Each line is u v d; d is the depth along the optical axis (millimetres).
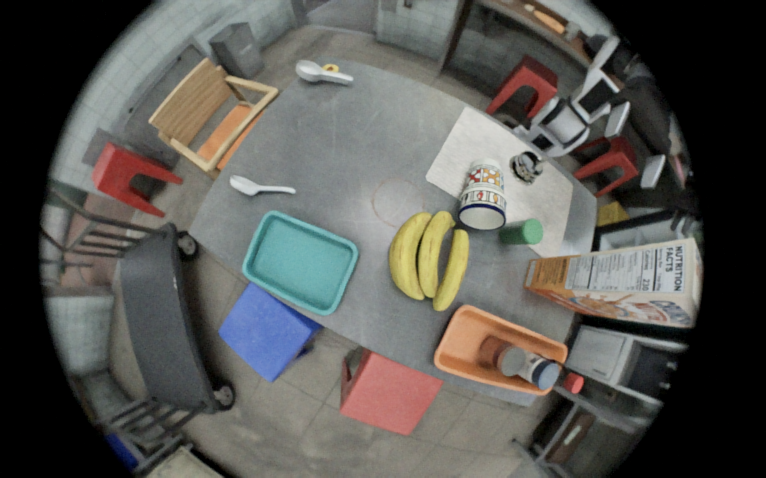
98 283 1028
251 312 594
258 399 968
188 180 1136
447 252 356
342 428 953
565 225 360
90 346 731
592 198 375
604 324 900
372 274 351
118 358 946
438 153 380
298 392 981
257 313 595
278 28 1238
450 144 378
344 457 921
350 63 414
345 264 349
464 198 315
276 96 470
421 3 822
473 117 389
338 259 352
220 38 865
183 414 921
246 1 774
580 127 441
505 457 896
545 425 922
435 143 382
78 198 1015
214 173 452
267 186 363
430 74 1244
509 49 864
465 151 377
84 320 688
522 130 818
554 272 275
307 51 1285
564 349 293
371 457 923
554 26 446
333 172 374
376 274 352
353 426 956
